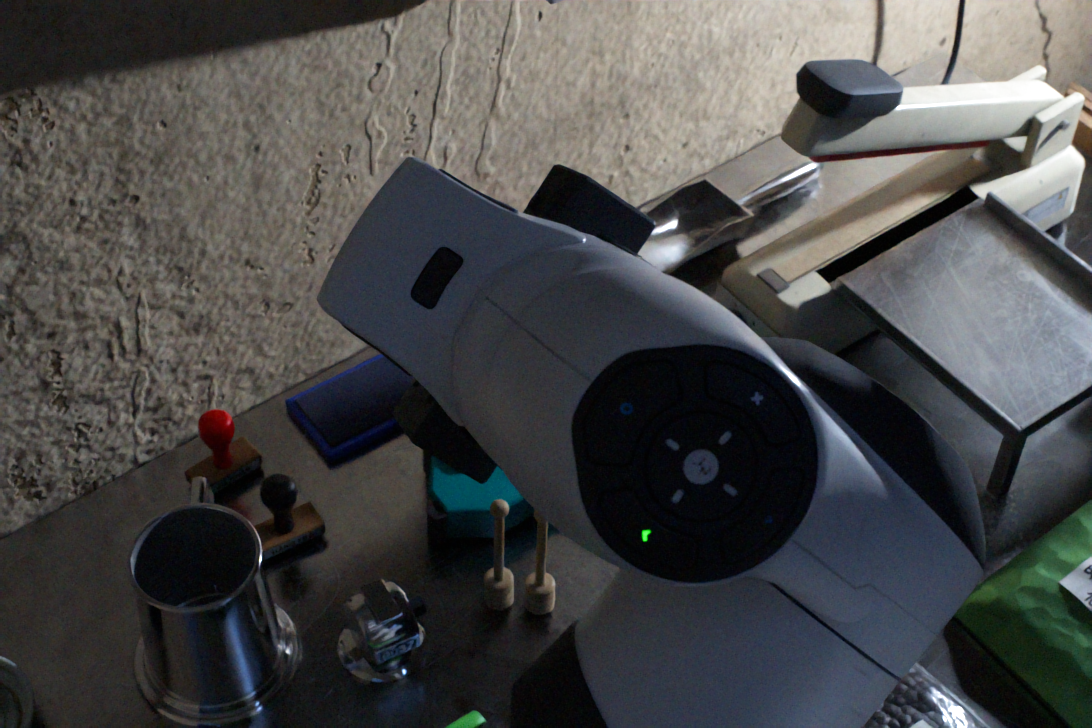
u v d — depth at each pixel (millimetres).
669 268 1432
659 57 1436
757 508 524
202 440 1291
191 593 1247
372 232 636
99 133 1141
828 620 577
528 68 1349
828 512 542
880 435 578
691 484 521
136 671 1224
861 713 599
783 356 587
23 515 1331
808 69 1227
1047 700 1213
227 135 1209
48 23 1064
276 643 1207
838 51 1584
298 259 1332
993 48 1742
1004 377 1302
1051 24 1780
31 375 1243
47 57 1079
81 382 1277
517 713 609
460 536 1294
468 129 1353
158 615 1135
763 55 1520
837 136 1254
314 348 1411
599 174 1489
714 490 522
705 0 1425
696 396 517
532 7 1309
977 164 1437
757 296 1359
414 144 1327
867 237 1386
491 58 1317
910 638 591
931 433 592
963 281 1361
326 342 1415
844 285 1343
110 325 1258
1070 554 1257
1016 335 1328
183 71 1150
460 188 635
